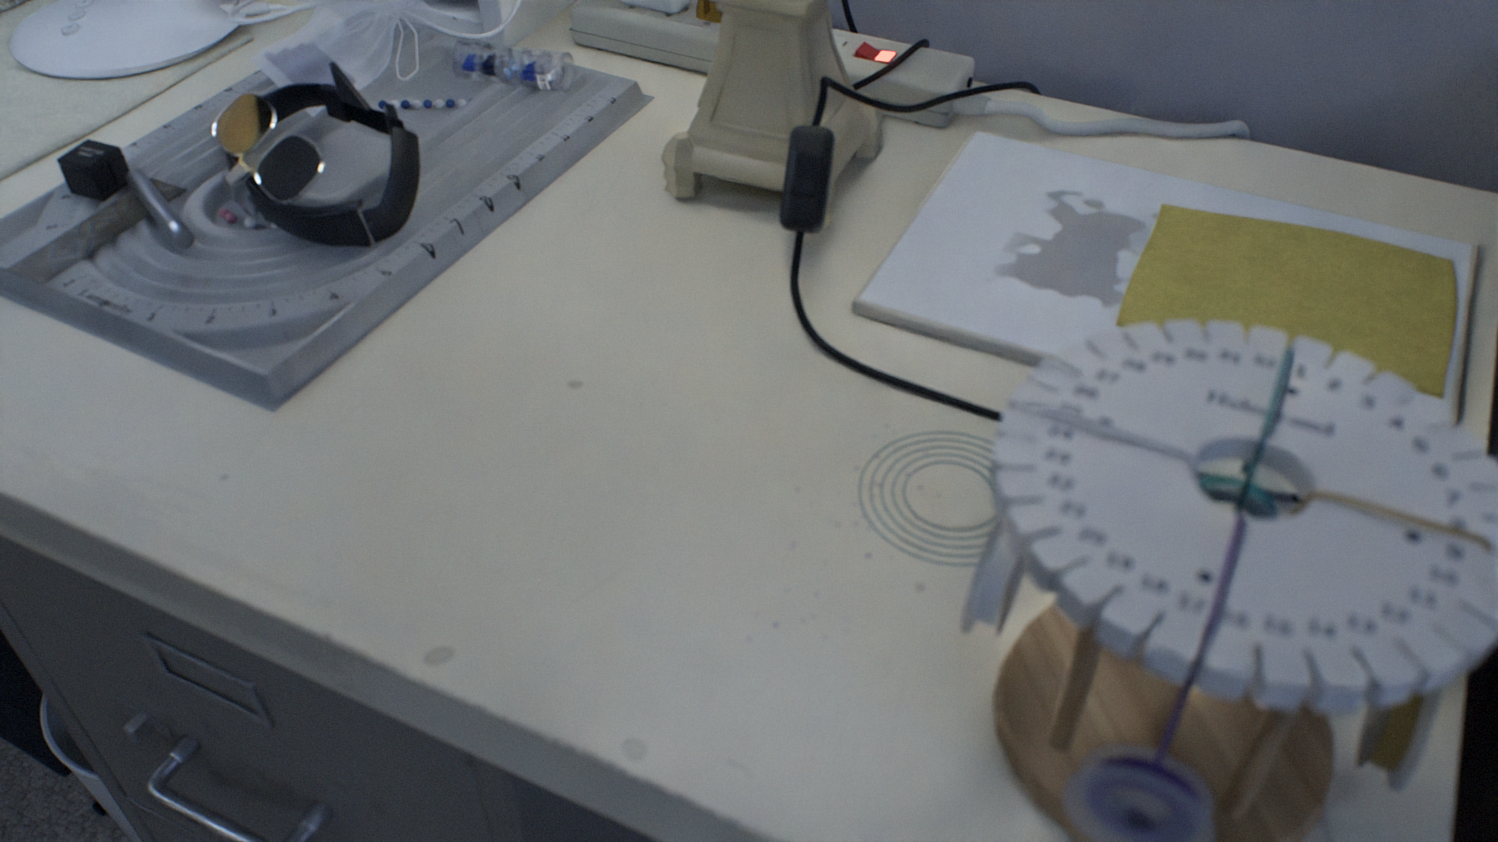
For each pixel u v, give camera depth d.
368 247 0.671
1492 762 0.698
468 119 0.768
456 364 0.615
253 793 0.728
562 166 0.744
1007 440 0.384
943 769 0.448
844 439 0.573
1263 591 0.340
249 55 0.856
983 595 0.434
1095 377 0.405
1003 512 0.371
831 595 0.507
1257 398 0.397
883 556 0.522
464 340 0.628
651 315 0.642
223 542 0.531
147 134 0.752
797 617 0.499
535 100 0.783
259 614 0.507
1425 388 0.581
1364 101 0.745
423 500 0.548
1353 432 0.385
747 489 0.551
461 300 0.653
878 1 0.846
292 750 0.652
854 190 0.726
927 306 0.631
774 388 0.600
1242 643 0.327
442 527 0.536
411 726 0.562
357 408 0.592
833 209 0.712
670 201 0.719
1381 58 0.726
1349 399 0.396
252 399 0.596
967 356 0.616
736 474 0.558
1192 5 0.755
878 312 0.632
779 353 0.619
